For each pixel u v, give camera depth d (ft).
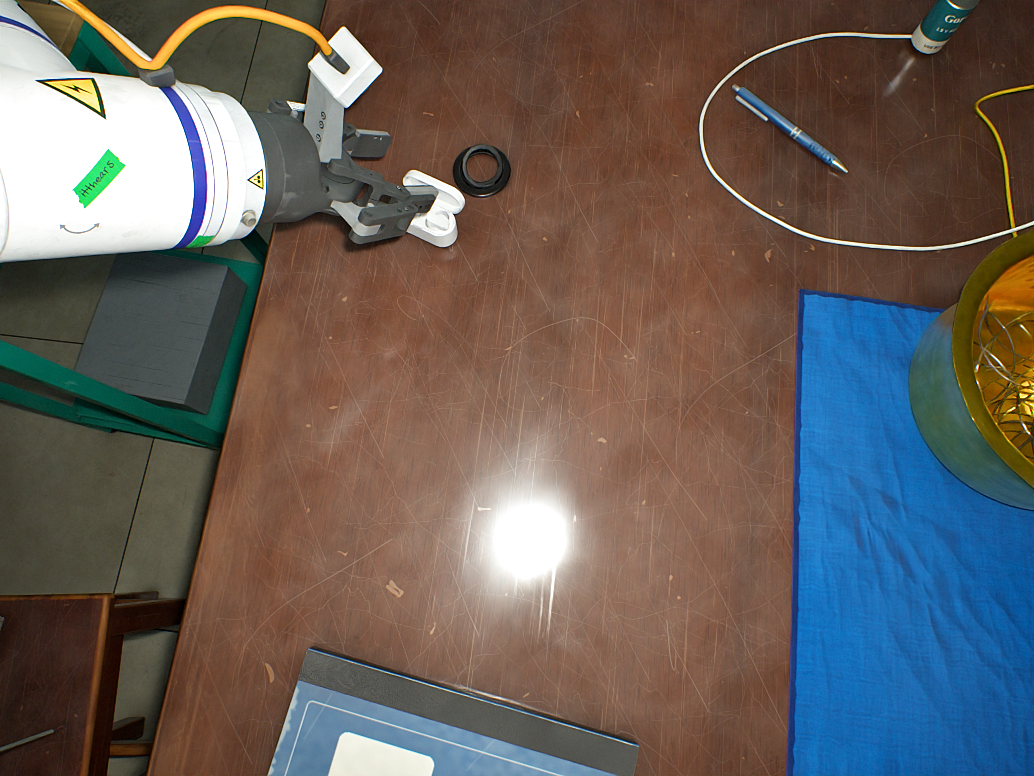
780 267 2.078
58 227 1.126
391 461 1.944
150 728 4.458
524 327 2.042
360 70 1.426
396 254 2.112
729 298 2.054
